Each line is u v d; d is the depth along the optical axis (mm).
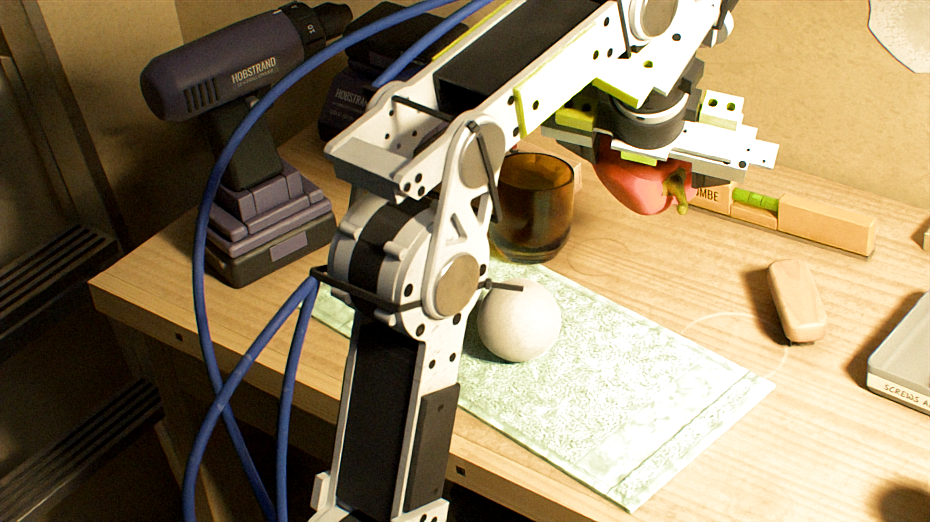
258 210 1476
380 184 932
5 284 1856
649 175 1302
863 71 1476
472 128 938
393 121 984
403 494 1033
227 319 1458
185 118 1380
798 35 1499
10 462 2097
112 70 2027
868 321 1382
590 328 1398
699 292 1433
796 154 1578
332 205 1591
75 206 1944
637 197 1316
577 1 1037
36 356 2075
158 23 2066
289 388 1013
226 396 954
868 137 1514
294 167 1492
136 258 1545
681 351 1363
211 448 1685
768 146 1239
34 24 1783
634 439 1282
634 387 1332
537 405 1324
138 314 1494
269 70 1403
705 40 1156
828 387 1320
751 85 1566
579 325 1402
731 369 1340
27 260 1889
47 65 1806
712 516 1215
